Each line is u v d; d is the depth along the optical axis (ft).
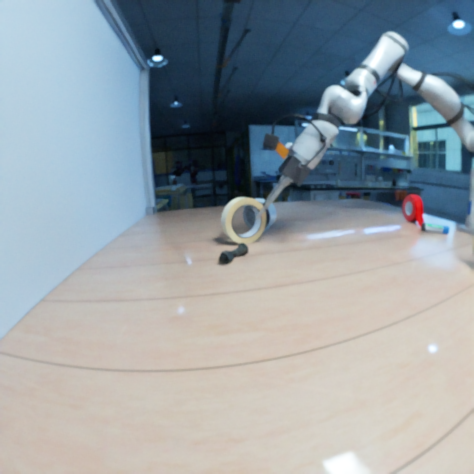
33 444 0.227
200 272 1.262
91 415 0.376
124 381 0.513
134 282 1.149
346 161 10.197
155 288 1.085
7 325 0.604
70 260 1.257
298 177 1.444
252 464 0.300
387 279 1.005
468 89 7.321
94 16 1.133
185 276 1.217
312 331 0.722
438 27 4.018
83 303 0.912
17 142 0.727
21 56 0.568
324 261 1.309
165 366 0.590
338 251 1.451
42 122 0.908
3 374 0.390
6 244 0.685
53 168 1.083
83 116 1.395
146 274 1.250
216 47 8.398
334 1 4.618
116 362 0.583
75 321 0.767
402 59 1.324
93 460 0.256
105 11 1.247
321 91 14.544
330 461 0.281
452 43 4.521
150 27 5.985
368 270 1.131
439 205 12.113
